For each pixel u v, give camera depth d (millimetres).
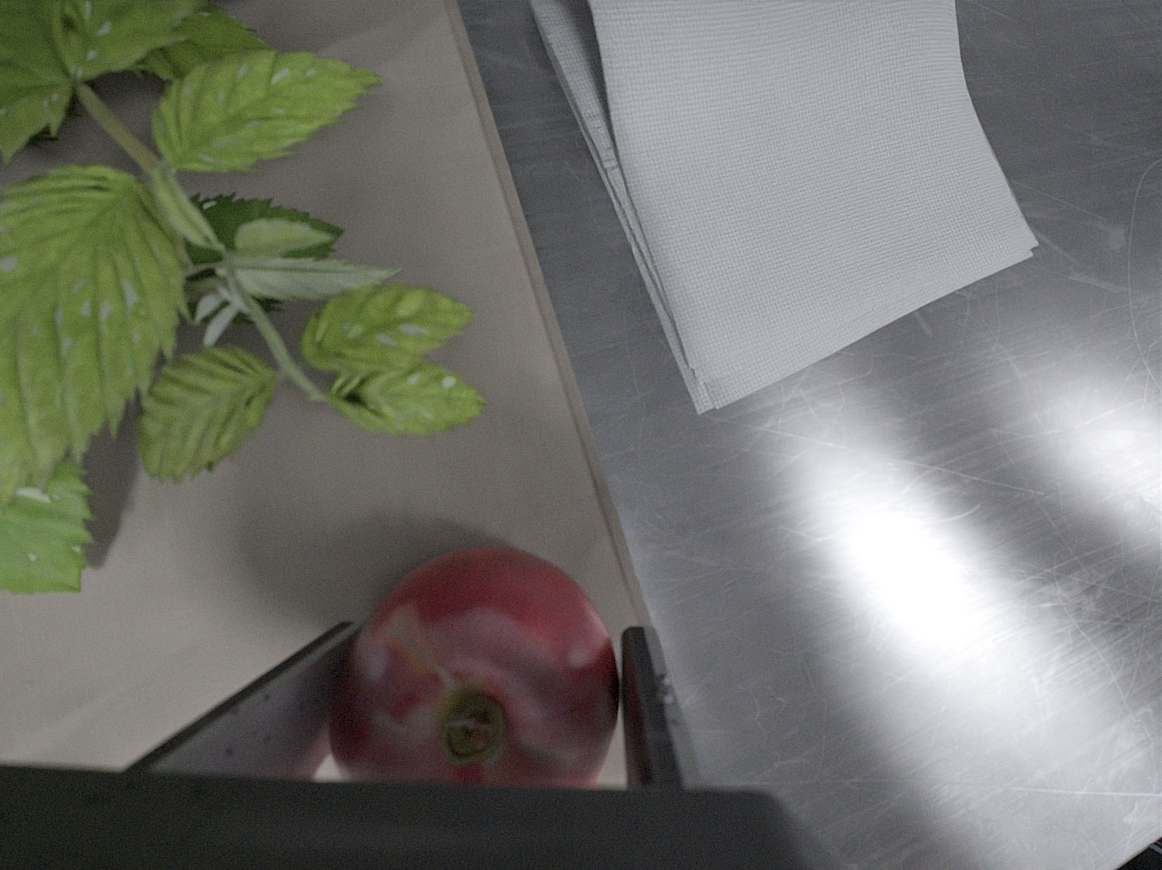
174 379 73
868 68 143
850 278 142
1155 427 161
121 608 105
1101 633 146
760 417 137
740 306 134
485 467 122
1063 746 139
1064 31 179
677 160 135
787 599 131
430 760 79
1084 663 144
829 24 137
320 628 111
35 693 100
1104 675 145
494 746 82
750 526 132
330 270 106
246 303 71
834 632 132
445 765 80
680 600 126
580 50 135
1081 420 156
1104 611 148
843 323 142
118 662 103
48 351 72
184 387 72
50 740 99
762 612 129
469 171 131
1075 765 139
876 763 129
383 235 125
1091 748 141
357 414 75
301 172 124
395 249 125
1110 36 184
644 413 131
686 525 129
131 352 75
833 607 133
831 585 134
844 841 125
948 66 152
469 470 121
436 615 82
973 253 152
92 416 74
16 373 72
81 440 74
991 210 156
